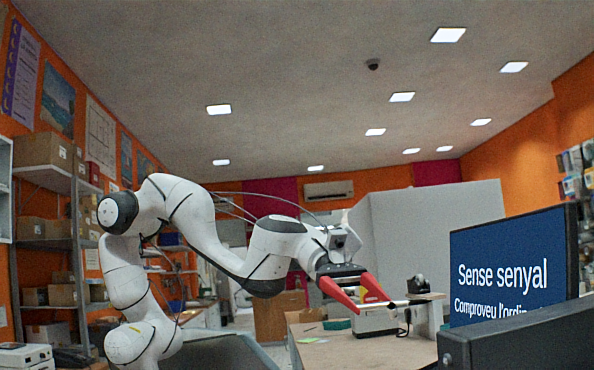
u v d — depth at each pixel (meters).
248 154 6.623
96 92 3.810
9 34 2.260
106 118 4.158
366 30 3.305
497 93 4.935
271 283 0.989
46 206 2.722
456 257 1.125
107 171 4.093
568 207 0.662
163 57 3.369
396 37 3.450
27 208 2.447
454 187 3.404
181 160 6.553
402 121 5.740
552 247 0.696
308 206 8.433
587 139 4.093
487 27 3.336
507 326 0.517
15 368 1.479
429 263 3.288
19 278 2.231
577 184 4.006
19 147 2.278
